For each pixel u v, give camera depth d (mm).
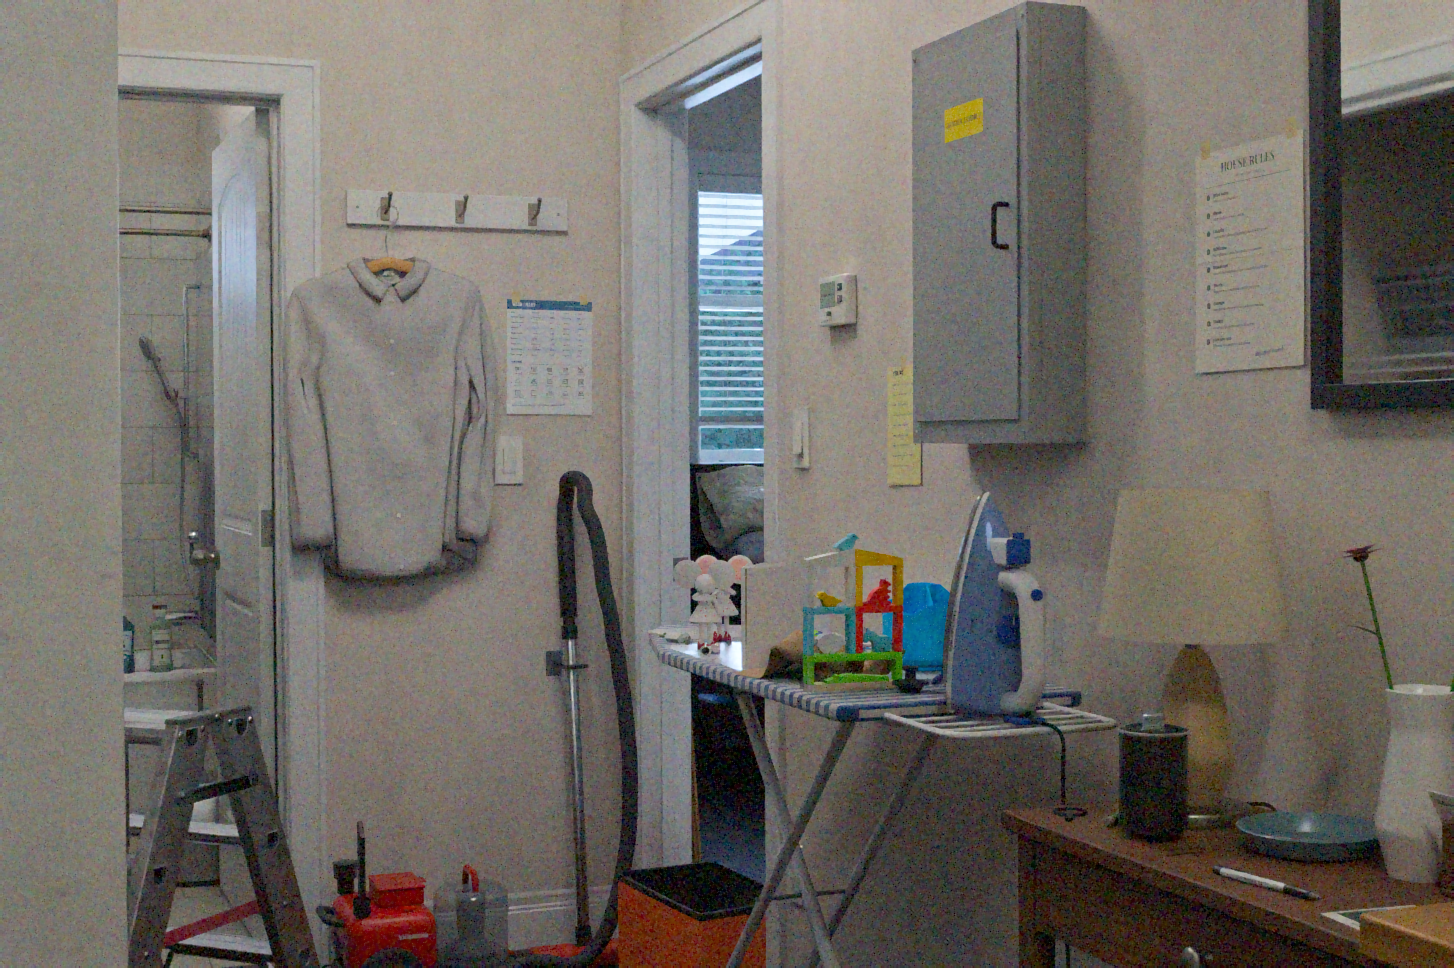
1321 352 2147
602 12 4637
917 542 3161
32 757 1161
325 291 4344
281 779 4431
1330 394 2134
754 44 3817
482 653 4554
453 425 4466
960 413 2804
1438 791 1859
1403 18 2028
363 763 4453
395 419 4423
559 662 4621
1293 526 2233
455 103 4507
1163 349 2481
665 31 4332
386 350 4413
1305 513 2212
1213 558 2100
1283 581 2252
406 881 4183
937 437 2883
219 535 5092
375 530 4390
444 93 4497
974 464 2971
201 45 4290
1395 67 2041
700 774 6985
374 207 4425
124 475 6731
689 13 4179
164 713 3404
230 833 3422
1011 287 2657
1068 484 2708
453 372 4449
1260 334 2285
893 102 3226
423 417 4440
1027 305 2624
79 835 1172
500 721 4572
